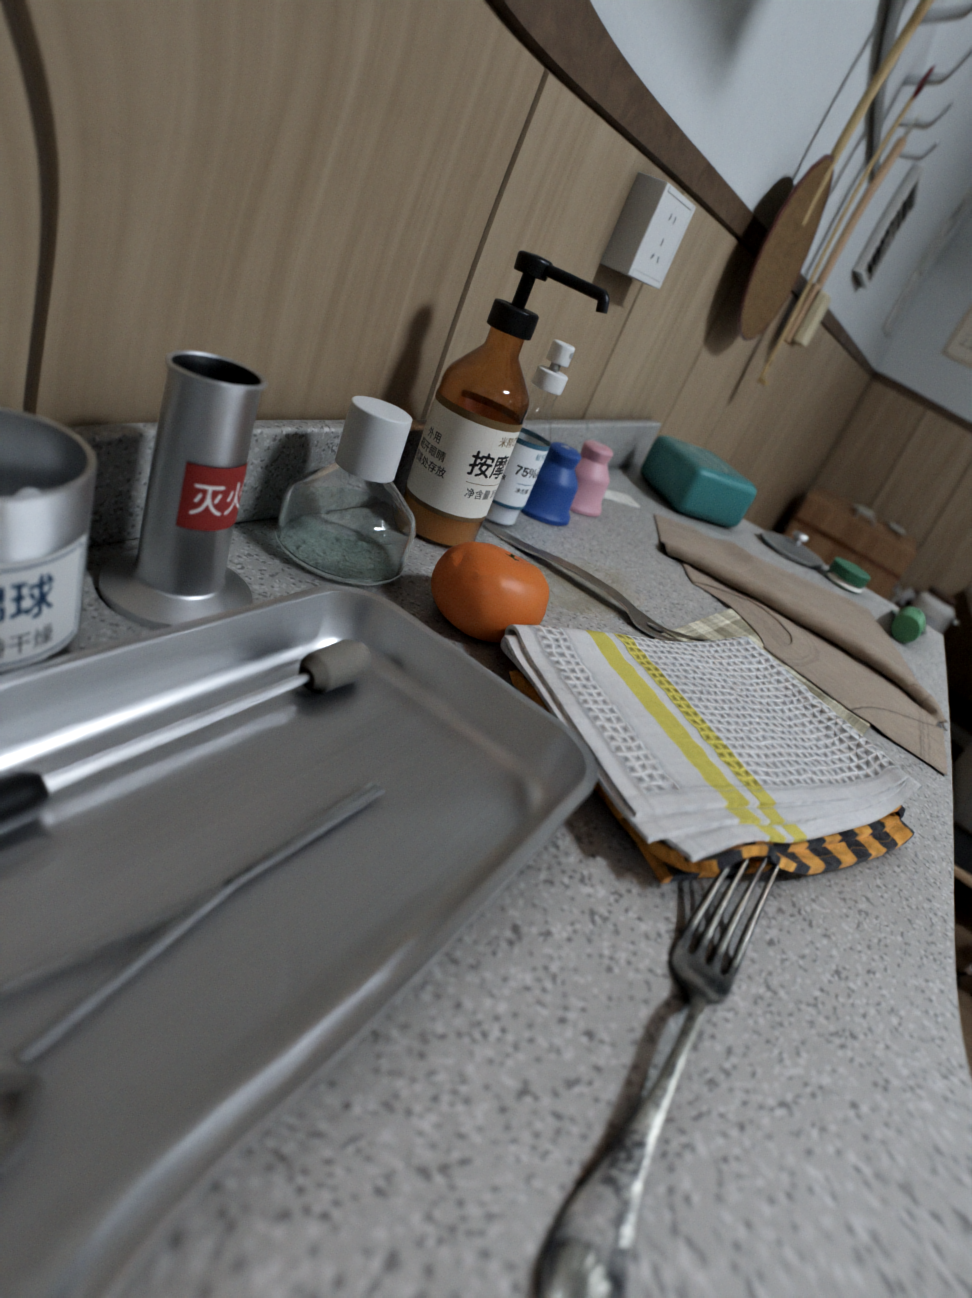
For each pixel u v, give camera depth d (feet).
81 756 0.784
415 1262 0.501
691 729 1.168
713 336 3.218
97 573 1.086
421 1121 0.597
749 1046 0.782
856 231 4.454
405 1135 0.581
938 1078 0.832
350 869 0.793
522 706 1.035
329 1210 0.509
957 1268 0.673
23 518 0.677
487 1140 0.601
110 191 0.874
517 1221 0.547
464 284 1.601
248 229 1.084
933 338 9.619
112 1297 0.387
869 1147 0.719
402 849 0.843
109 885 0.670
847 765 1.253
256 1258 0.474
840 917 1.038
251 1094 0.548
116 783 0.773
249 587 1.208
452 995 0.716
